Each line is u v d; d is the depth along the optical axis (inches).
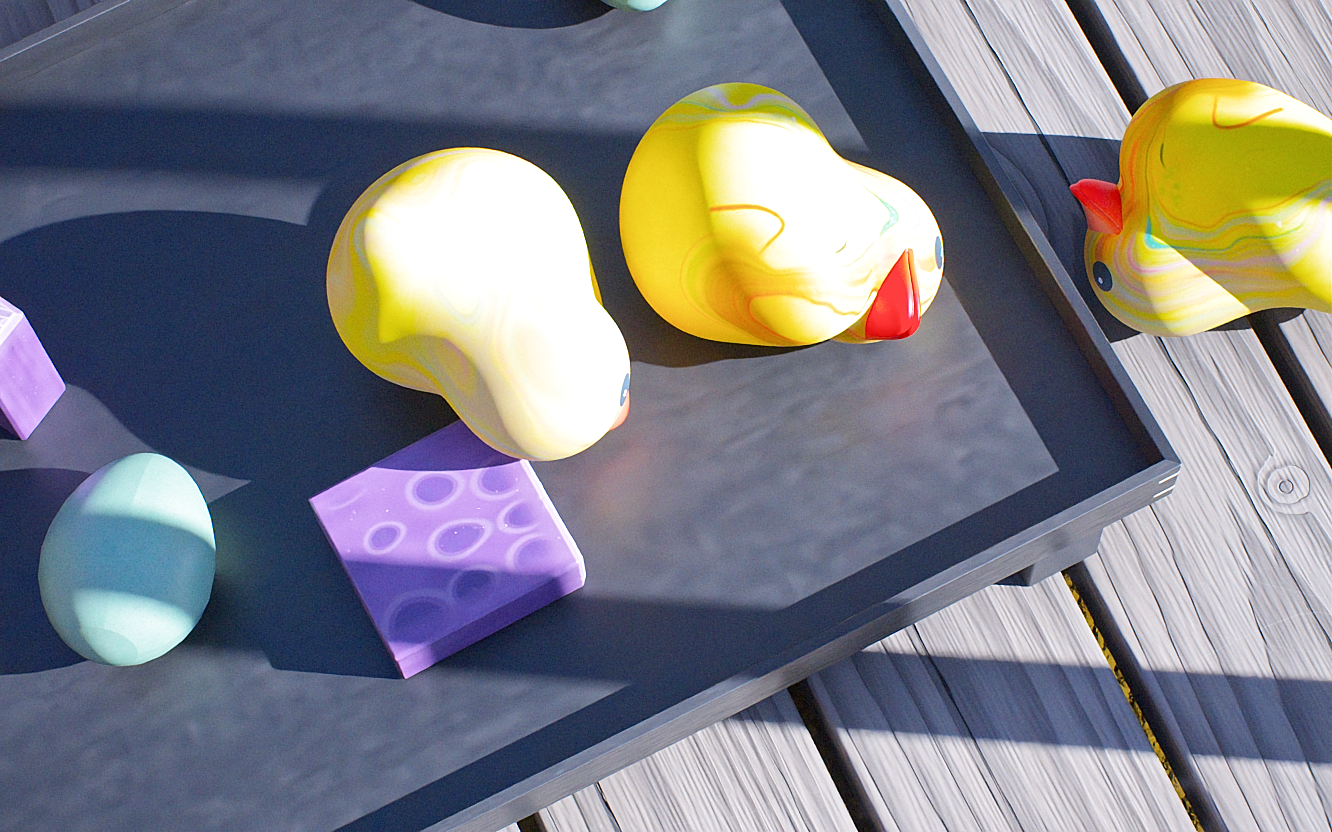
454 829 41.38
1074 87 47.33
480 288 41.24
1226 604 44.43
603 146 45.57
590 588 43.24
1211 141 43.49
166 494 41.98
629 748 41.95
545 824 43.72
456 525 42.57
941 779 43.70
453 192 41.24
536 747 42.48
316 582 43.41
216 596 43.39
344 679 42.91
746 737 44.04
